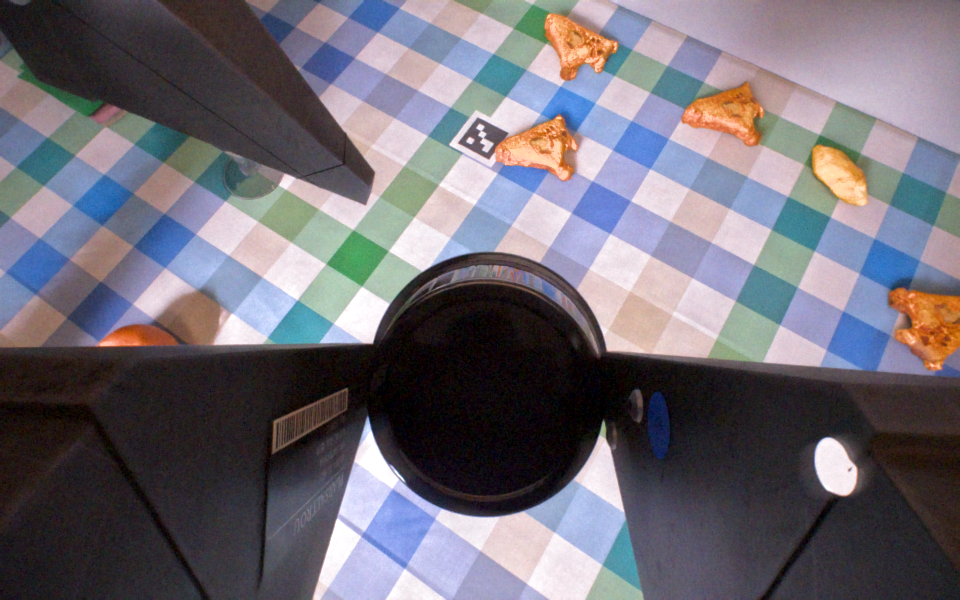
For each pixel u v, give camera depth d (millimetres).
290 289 475
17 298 477
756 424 53
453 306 110
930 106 487
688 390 72
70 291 478
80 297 476
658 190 503
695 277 472
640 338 454
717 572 61
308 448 83
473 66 558
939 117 491
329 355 93
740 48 545
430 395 110
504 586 391
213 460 55
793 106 533
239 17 109
